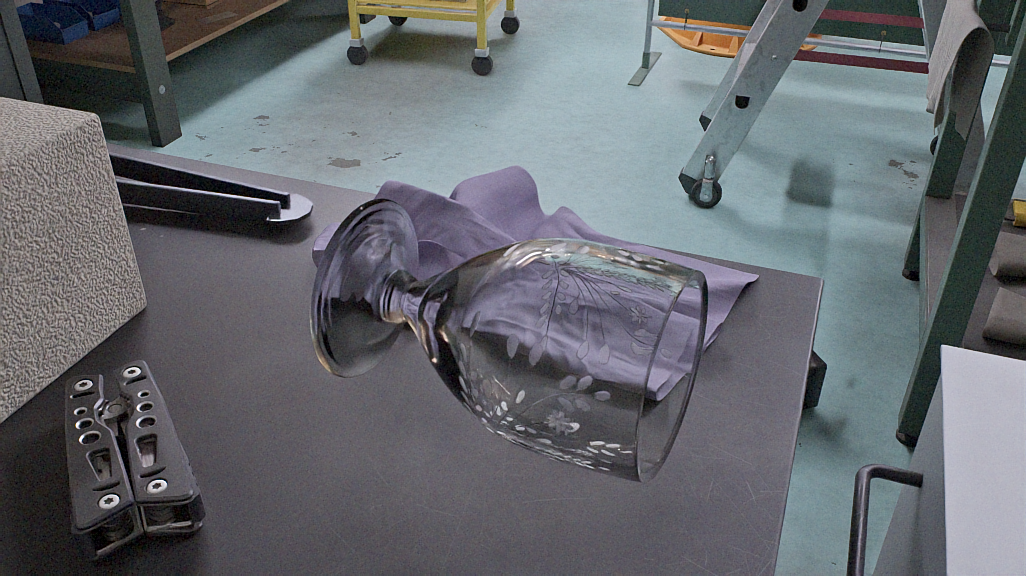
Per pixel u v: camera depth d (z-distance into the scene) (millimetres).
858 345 1849
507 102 2897
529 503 389
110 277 476
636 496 393
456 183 2430
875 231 2233
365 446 417
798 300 518
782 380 459
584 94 2957
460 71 3122
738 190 2408
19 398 435
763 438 424
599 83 3038
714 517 383
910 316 1935
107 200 463
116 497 361
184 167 653
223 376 458
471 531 376
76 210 445
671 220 2272
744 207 2330
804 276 539
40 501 388
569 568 361
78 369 462
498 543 371
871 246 2174
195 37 2724
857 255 2139
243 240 569
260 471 404
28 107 450
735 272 539
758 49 2117
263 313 504
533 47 3331
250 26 3509
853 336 1875
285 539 372
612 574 359
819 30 2888
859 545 456
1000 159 1301
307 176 2458
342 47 3317
